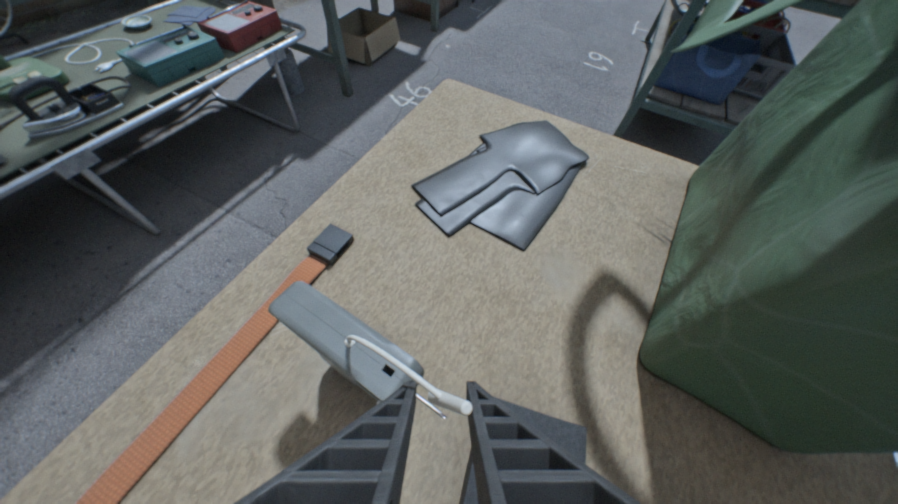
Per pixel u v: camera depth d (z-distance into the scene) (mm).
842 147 206
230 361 276
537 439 89
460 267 351
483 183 418
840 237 163
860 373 185
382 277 337
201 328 294
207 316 300
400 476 83
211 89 1663
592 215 409
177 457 239
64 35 1249
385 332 304
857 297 156
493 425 98
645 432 272
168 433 244
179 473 234
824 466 267
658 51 1746
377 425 97
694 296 261
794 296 175
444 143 469
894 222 141
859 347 176
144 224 1110
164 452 240
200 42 1087
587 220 404
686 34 1342
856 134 203
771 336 199
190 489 229
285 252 345
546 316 326
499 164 442
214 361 276
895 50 222
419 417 266
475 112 519
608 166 467
